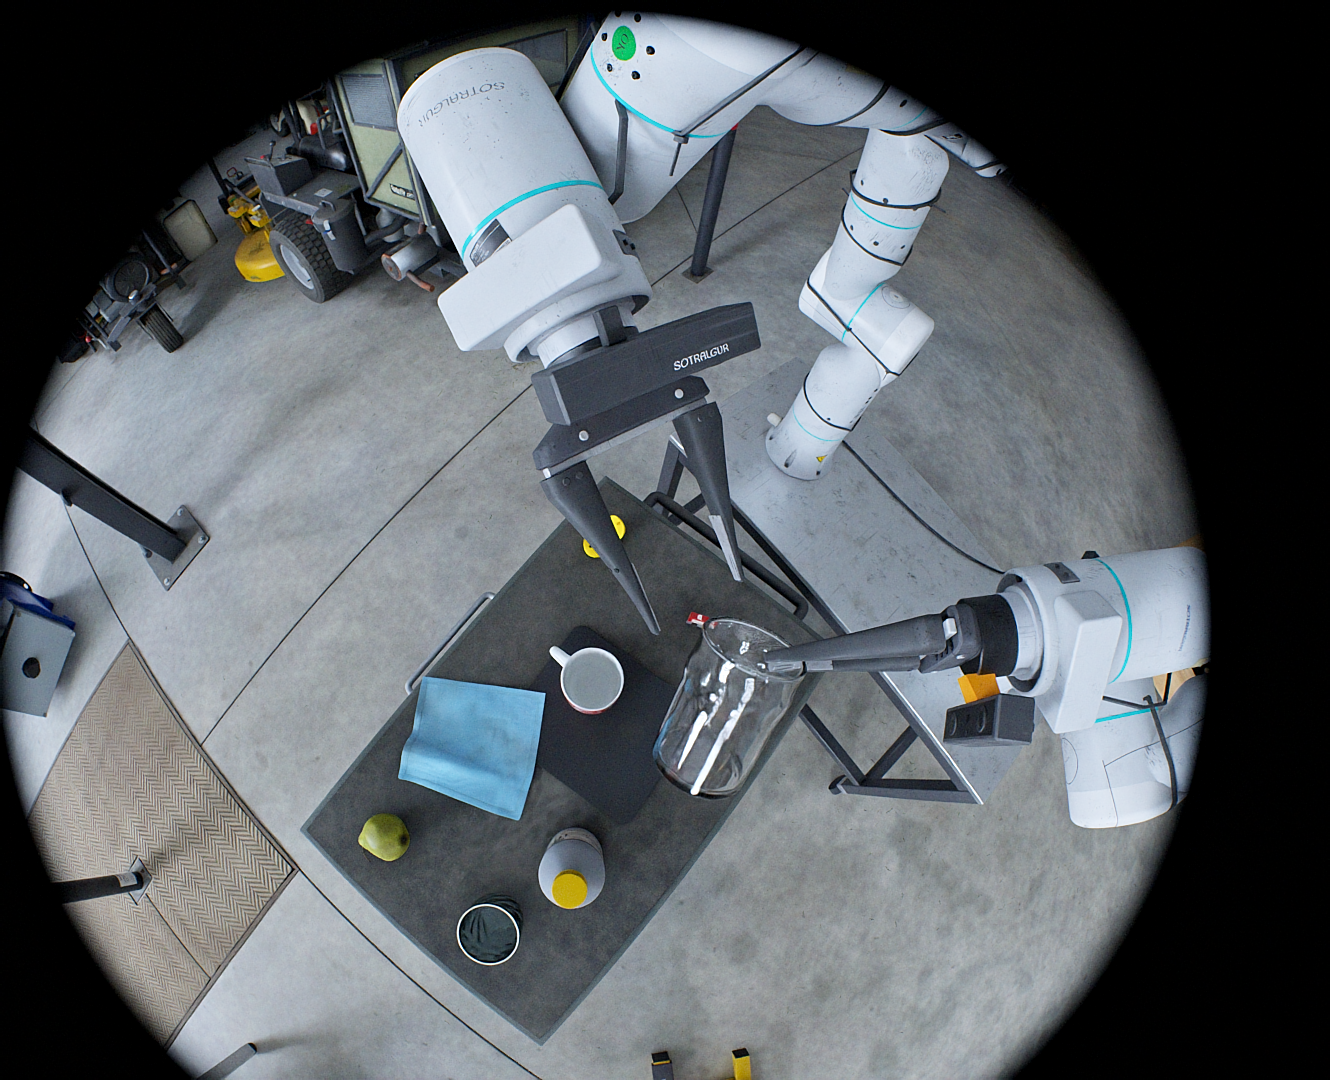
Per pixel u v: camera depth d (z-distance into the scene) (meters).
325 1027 1.220
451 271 1.696
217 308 2.027
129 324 2.042
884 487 0.996
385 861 0.668
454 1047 1.231
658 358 0.223
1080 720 0.264
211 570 1.621
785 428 0.940
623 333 0.222
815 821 1.450
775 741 0.736
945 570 0.948
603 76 0.182
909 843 1.429
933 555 0.956
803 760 1.501
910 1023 1.255
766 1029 1.267
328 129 1.470
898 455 1.022
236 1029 1.182
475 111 0.191
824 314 0.669
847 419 0.815
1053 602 0.267
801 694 0.752
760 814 1.454
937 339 2.051
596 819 0.696
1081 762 0.319
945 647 0.291
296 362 1.895
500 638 0.764
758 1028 1.268
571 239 0.202
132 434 1.802
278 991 1.241
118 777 1.384
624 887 0.670
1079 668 0.248
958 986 1.285
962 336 2.078
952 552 0.960
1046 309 2.261
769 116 2.746
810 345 1.974
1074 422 1.979
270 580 1.616
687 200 2.272
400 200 1.263
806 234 2.232
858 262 0.546
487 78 0.184
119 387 1.894
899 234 0.474
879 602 0.923
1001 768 0.836
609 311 0.214
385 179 1.203
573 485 0.288
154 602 1.580
